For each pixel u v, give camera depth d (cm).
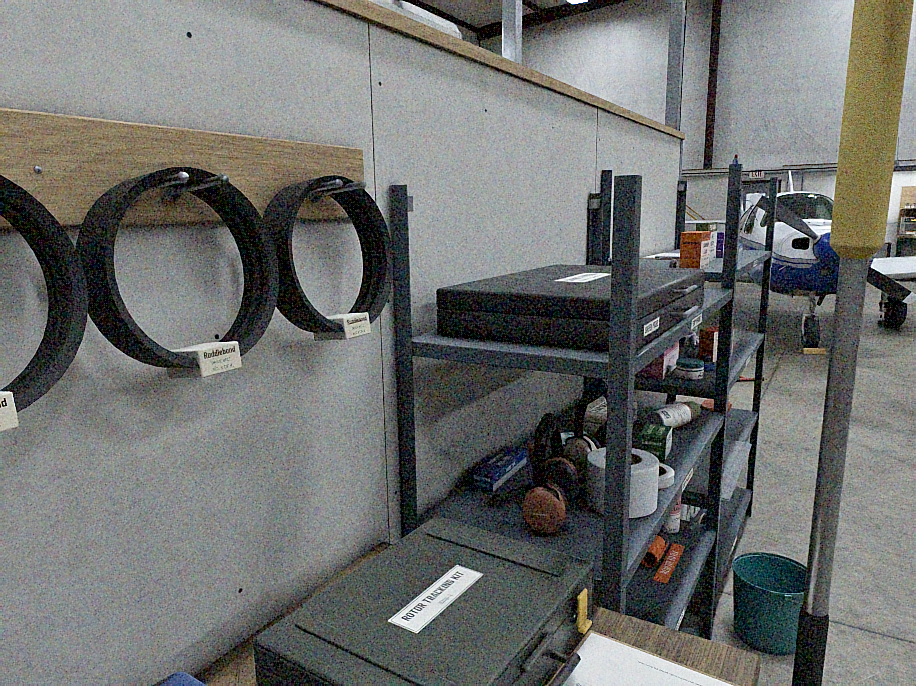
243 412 98.1
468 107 146.2
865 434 452.4
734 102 1528.0
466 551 107.0
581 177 210.2
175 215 83.4
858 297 79.7
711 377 237.1
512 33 169.1
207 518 94.1
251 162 93.1
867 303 1048.2
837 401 82.9
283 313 96.2
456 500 149.0
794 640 230.0
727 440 285.2
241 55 92.0
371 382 124.5
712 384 227.7
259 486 102.2
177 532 89.9
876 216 76.3
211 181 77.8
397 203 123.2
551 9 1688.0
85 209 73.6
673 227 324.5
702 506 228.9
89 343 77.0
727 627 247.5
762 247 728.8
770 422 480.7
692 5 1535.6
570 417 207.0
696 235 220.4
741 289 1250.4
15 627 72.7
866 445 431.7
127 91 78.3
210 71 87.9
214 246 91.0
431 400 143.8
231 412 96.1
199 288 89.5
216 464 94.6
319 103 106.0
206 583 95.0
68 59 72.2
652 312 123.5
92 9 73.9
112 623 82.7
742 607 236.1
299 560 111.6
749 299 1114.9
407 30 122.7
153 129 79.8
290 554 109.6
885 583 274.5
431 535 112.0
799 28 1436.0
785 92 1472.3
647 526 135.4
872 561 291.5
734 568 245.2
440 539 111.0
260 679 86.5
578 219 211.2
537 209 183.1
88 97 74.4
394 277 128.0
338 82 109.4
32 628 74.3
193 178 77.4
